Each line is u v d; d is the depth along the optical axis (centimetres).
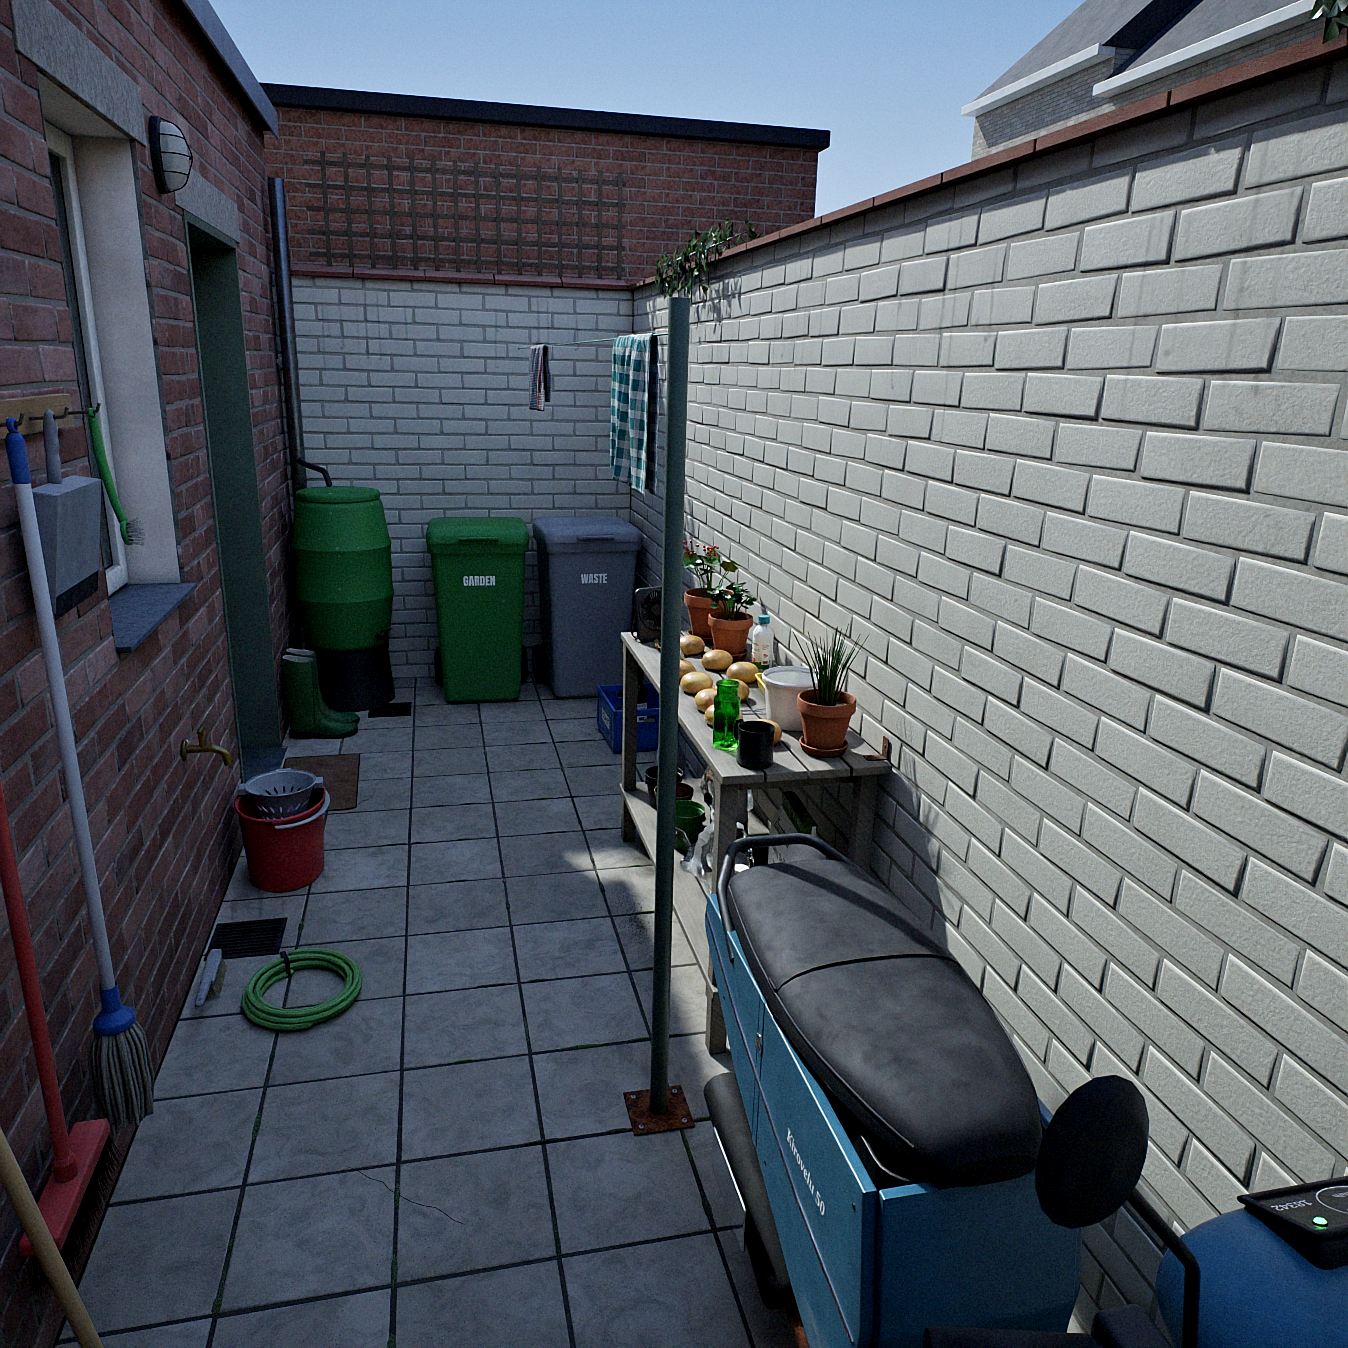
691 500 417.9
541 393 407.5
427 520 525.9
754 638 304.6
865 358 246.3
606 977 285.9
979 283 194.7
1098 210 159.4
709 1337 180.7
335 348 492.9
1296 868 127.4
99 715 212.4
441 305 498.2
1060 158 168.5
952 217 203.3
